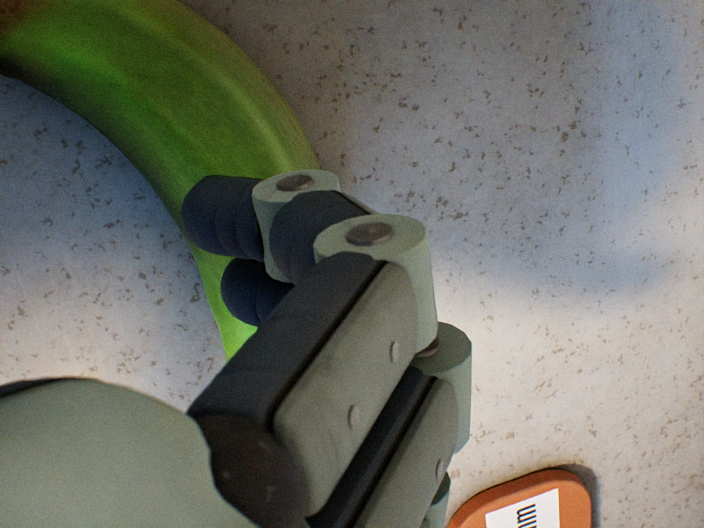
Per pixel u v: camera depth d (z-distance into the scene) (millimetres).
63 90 148
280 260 119
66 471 64
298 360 84
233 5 166
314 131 181
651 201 209
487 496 231
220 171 152
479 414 222
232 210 128
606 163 202
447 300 206
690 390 240
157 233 181
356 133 183
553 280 211
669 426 243
